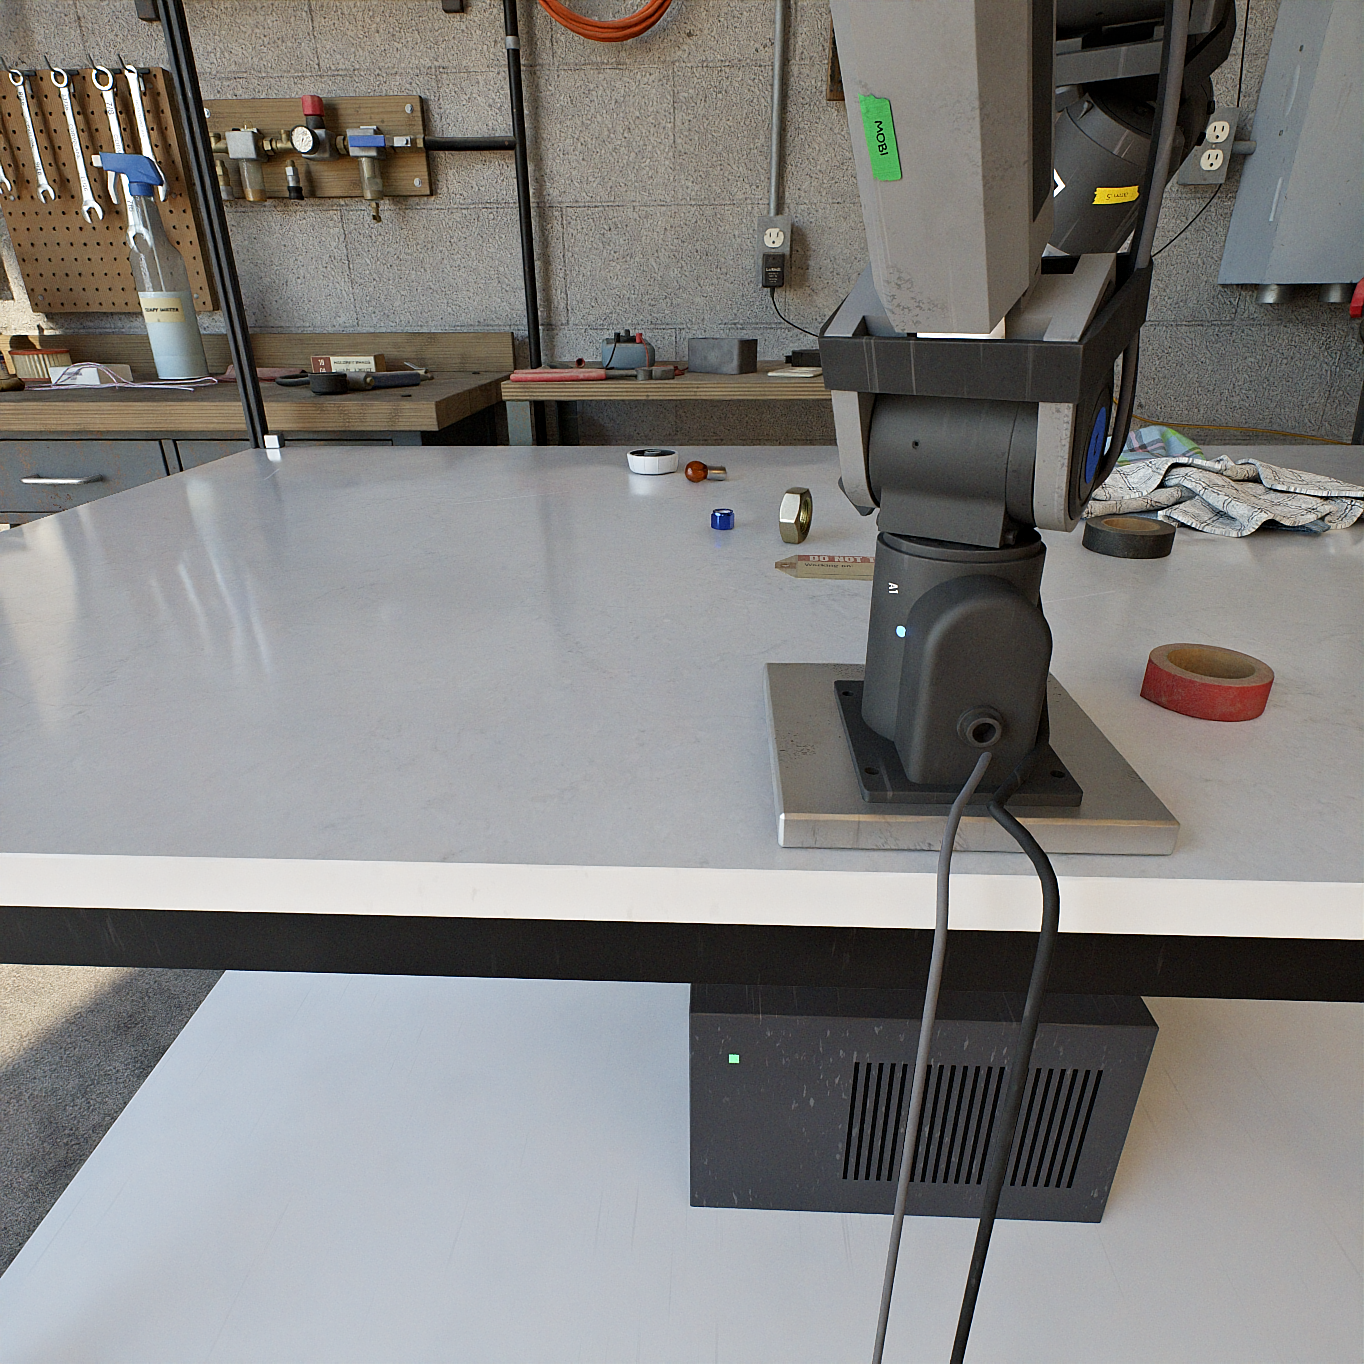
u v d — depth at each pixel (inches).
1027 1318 28.39
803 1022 27.83
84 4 57.45
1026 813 12.30
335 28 57.23
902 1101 29.08
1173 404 64.02
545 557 26.54
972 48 7.99
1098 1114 28.92
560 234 61.60
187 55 38.77
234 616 21.90
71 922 13.69
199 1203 32.22
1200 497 29.93
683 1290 29.27
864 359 11.32
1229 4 14.40
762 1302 28.91
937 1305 28.77
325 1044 39.00
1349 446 43.58
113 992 54.43
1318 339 61.69
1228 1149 33.89
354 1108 35.92
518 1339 27.95
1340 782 14.14
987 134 8.57
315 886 12.65
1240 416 64.12
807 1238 30.84
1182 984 13.14
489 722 16.38
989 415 11.48
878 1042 28.04
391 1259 30.29
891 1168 30.48
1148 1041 27.47
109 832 13.12
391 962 13.72
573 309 63.60
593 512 31.90
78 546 28.16
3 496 52.48
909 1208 31.35
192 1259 30.35
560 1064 37.88
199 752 15.40
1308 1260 30.00
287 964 13.84
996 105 8.39
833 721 14.97
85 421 48.54
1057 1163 30.00
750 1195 31.47
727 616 21.60
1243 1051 38.22
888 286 10.41
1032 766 12.20
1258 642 19.73
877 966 13.28
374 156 57.88
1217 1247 30.43
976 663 11.85
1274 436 64.63
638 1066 37.75
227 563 26.23
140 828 13.21
